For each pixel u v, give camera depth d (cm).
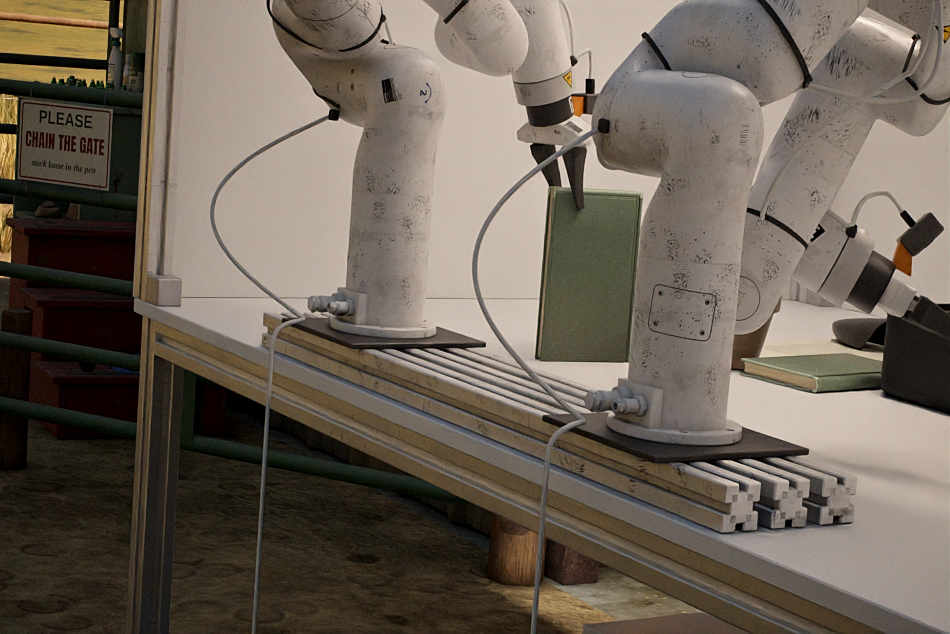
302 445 603.3
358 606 438.2
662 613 452.9
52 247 623.0
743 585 159.4
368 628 422.5
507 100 298.4
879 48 194.3
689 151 171.2
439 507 530.3
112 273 633.0
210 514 509.1
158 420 268.9
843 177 198.9
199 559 465.5
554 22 233.5
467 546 498.9
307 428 598.0
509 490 191.7
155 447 269.3
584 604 455.2
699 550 162.8
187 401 492.7
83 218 655.9
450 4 222.0
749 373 246.6
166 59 263.6
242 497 530.5
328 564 470.8
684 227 172.9
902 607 144.4
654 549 169.8
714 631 297.4
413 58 219.0
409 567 474.3
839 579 150.9
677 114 172.2
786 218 193.9
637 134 176.4
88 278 504.2
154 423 268.7
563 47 235.3
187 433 493.5
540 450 185.4
